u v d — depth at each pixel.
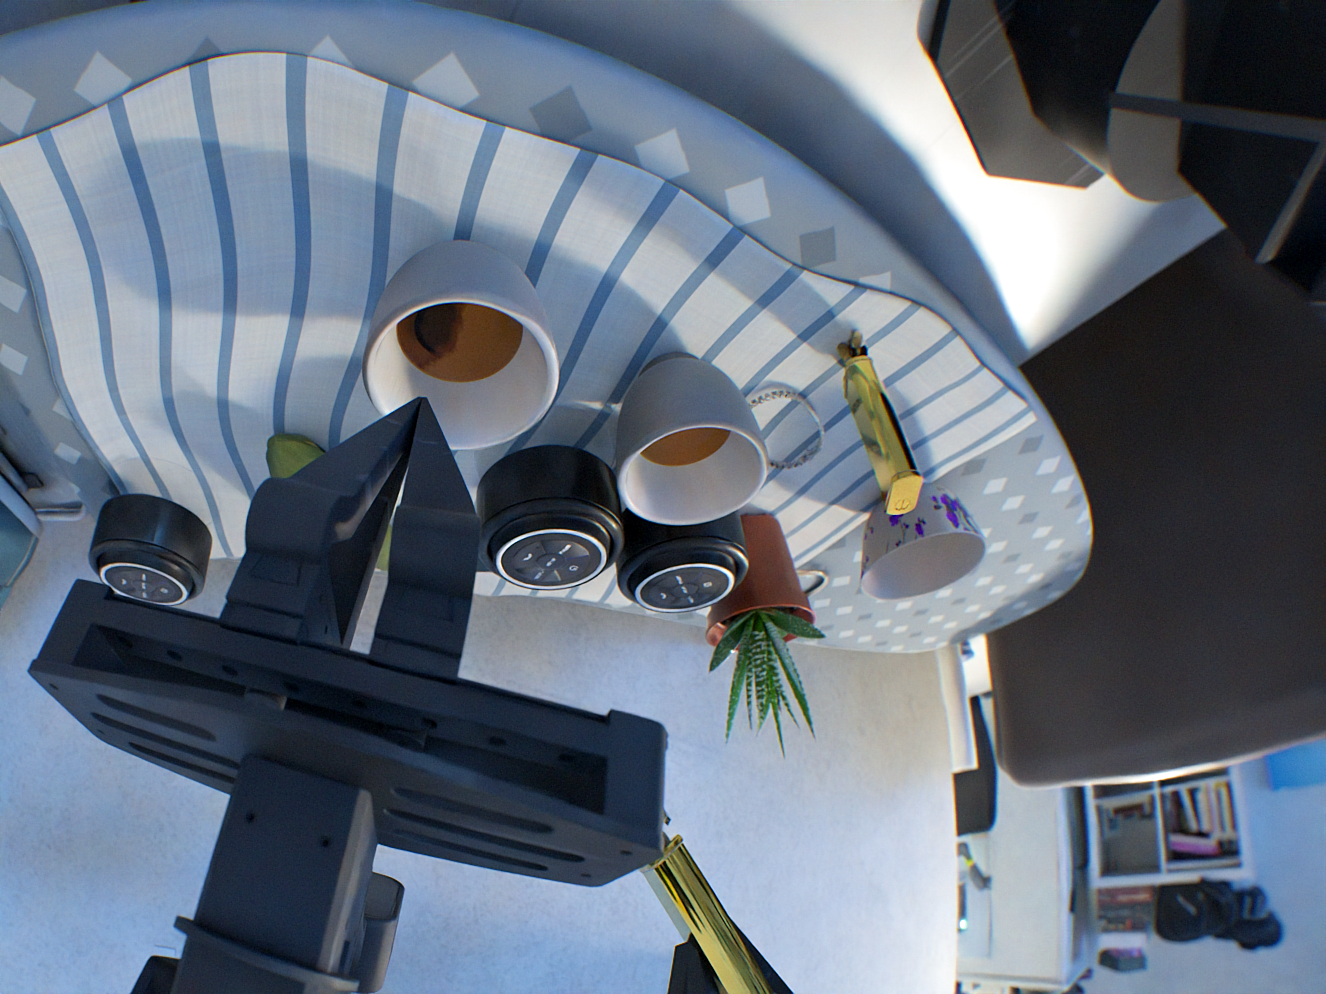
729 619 0.342
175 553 0.307
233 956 0.080
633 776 0.095
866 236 0.122
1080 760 0.289
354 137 0.134
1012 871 1.485
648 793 0.094
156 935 0.431
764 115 0.157
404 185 0.152
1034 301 0.154
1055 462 0.161
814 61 0.119
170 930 0.434
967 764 0.645
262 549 0.114
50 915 0.418
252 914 0.091
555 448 0.246
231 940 0.086
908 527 0.216
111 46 0.094
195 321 0.211
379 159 0.142
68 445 0.289
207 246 0.174
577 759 0.102
